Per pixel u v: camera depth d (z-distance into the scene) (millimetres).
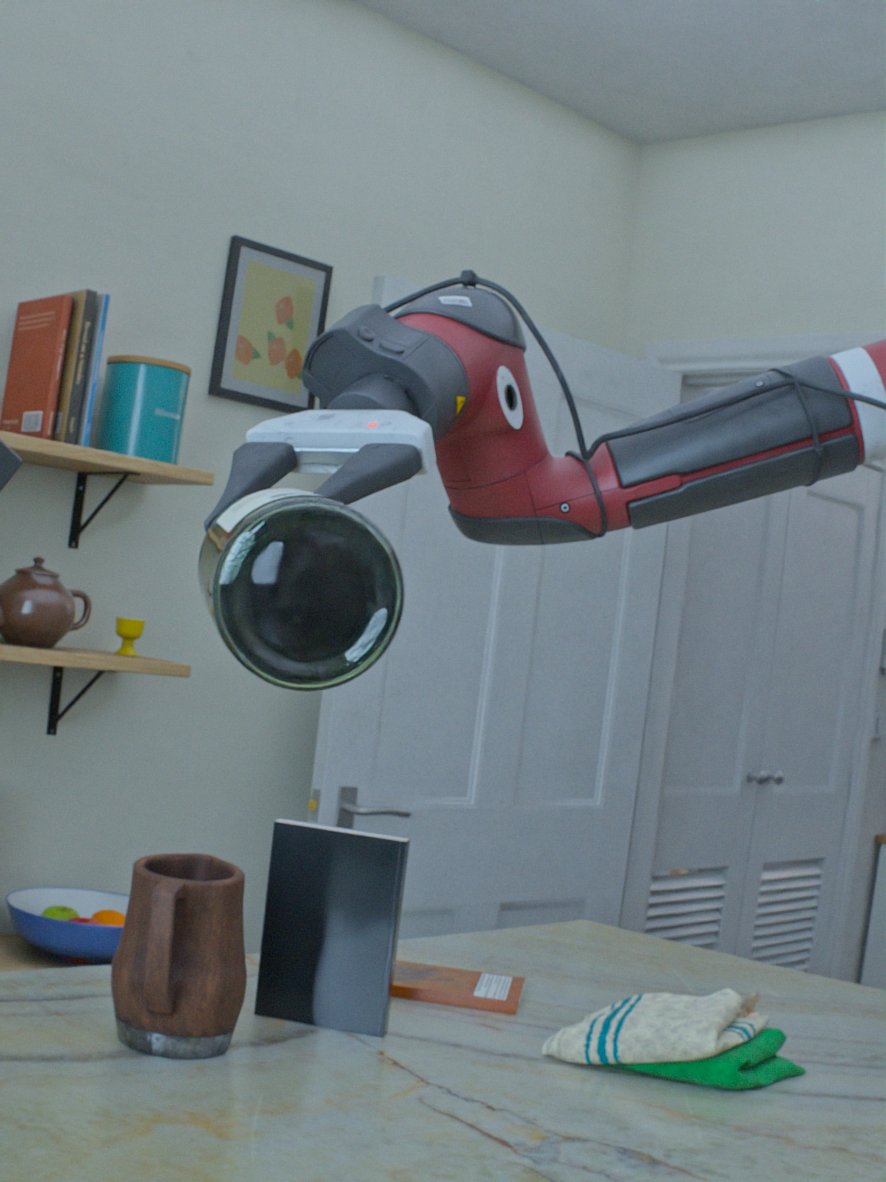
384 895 1478
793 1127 1284
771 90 3007
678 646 3697
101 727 2514
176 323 2579
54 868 2455
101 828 2521
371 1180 1057
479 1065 1408
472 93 3073
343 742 2695
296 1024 1479
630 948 2086
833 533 4245
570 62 3016
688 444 1076
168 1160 1040
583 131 3338
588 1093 1348
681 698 3739
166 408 2368
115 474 2380
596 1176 1117
